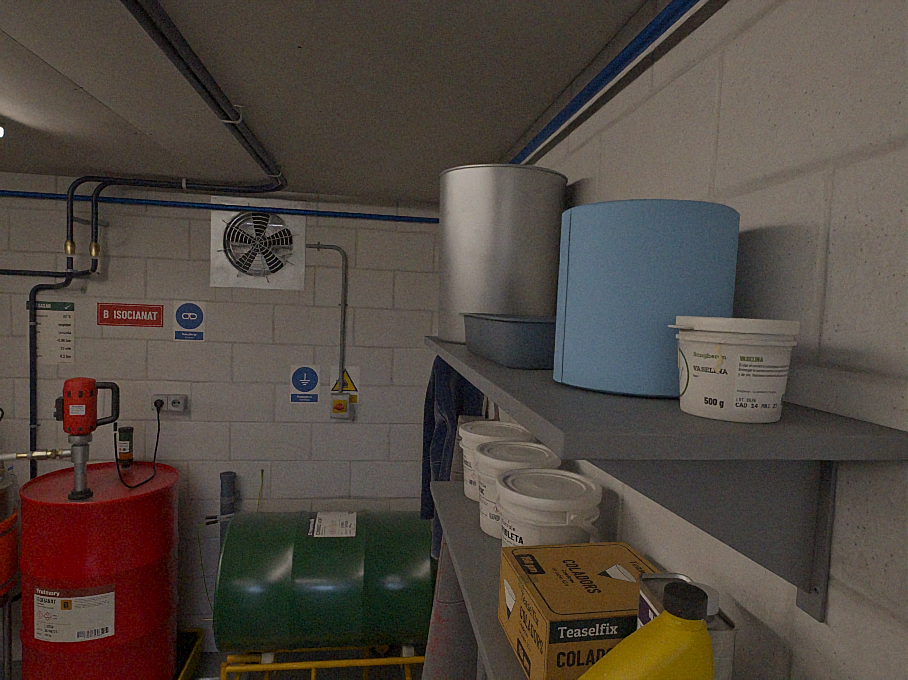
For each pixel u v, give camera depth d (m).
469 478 1.373
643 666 0.483
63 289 2.735
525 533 0.932
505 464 1.117
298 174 2.433
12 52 1.278
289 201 2.850
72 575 2.187
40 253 2.711
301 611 2.337
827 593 0.547
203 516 2.902
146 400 2.824
